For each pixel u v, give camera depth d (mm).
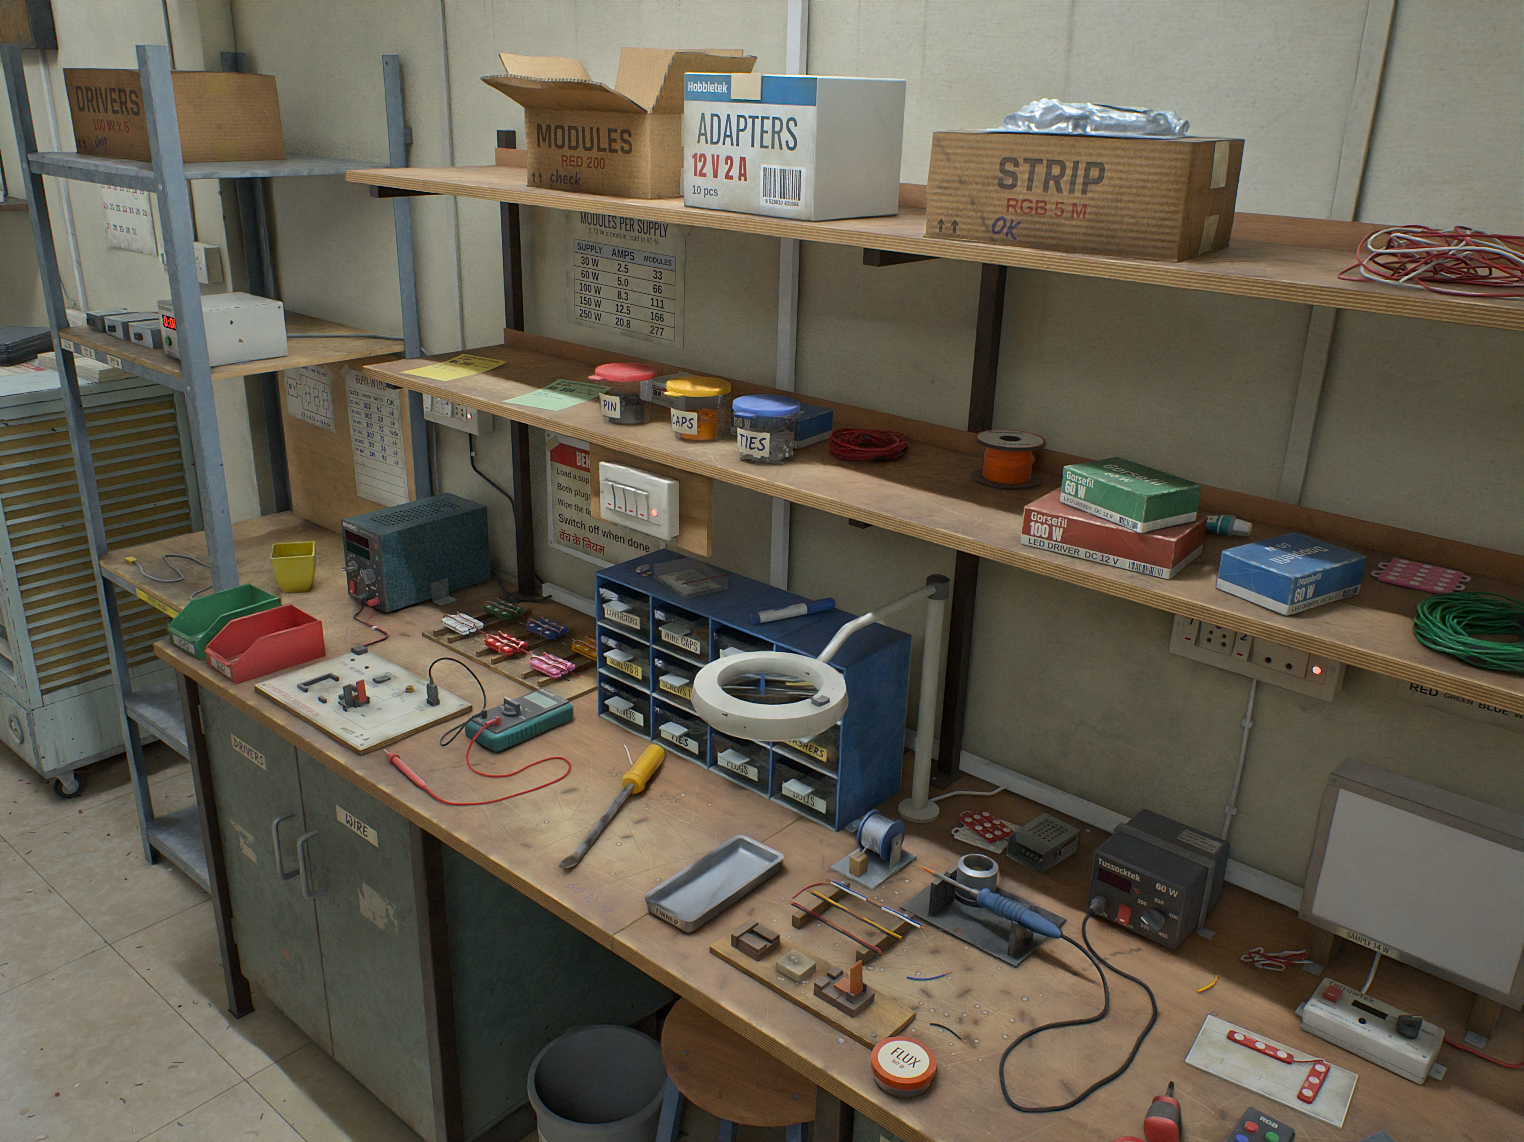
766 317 1980
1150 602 1284
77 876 3027
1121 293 1584
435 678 2181
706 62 1654
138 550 2852
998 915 1591
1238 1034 1396
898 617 1961
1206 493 1529
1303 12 1364
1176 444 1587
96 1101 2373
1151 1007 1447
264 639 2155
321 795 2093
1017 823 1801
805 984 1452
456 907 2009
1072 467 1377
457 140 2370
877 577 1968
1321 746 1565
